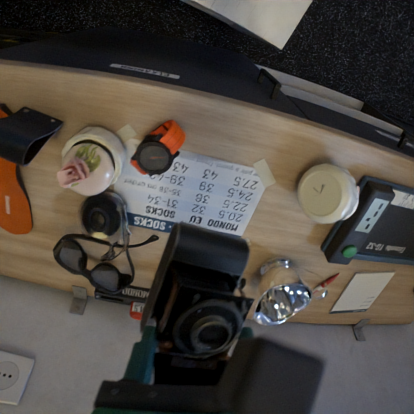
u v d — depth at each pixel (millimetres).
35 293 549
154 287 259
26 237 465
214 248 244
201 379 207
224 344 203
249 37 1046
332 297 578
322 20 990
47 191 406
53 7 942
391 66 1082
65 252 441
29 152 284
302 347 602
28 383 404
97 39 609
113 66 402
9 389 380
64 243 447
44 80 307
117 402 125
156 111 338
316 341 622
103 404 122
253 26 437
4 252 492
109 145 327
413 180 397
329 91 1061
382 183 383
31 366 422
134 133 354
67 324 518
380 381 554
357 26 992
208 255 243
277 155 375
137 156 304
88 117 340
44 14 955
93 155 319
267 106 409
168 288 250
